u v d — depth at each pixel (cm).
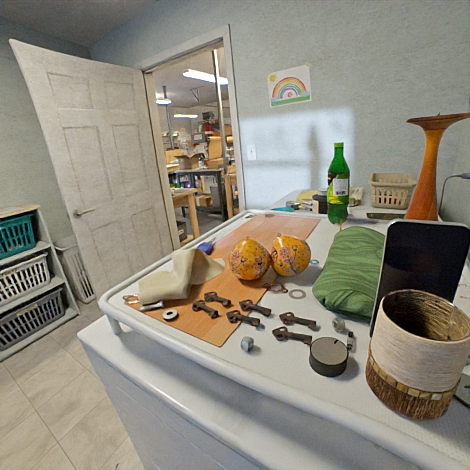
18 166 187.6
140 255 222.5
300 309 37.1
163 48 178.4
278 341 31.5
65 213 225.6
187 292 43.6
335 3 115.3
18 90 181.8
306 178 159.4
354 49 118.4
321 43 125.1
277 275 46.7
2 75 173.7
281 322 35.0
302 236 63.0
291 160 160.3
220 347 31.4
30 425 119.1
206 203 436.9
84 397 130.9
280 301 39.5
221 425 28.3
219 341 32.2
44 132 143.0
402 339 18.2
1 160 178.0
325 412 21.3
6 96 176.5
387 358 19.9
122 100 186.0
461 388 21.8
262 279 45.9
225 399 31.6
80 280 218.7
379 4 107.3
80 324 194.3
